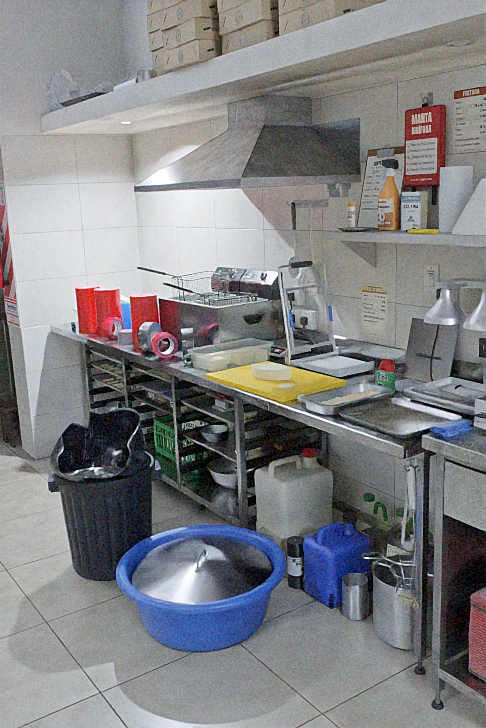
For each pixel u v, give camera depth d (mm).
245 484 3227
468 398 2466
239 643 2669
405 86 2763
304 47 2322
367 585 2770
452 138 2624
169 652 2632
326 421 2421
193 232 4224
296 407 2583
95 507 3040
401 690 2381
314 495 3098
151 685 2458
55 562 3326
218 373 3041
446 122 2634
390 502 3206
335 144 3121
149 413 4628
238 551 2869
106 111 3571
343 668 2503
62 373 4677
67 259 4571
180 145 4187
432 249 2782
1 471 4491
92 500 3029
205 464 3778
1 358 7710
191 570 2725
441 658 2248
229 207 3876
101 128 4206
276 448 3453
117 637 2736
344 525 2952
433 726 2216
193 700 2376
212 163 3044
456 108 2585
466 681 2183
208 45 2779
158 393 3922
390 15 2013
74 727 2276
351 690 2391
